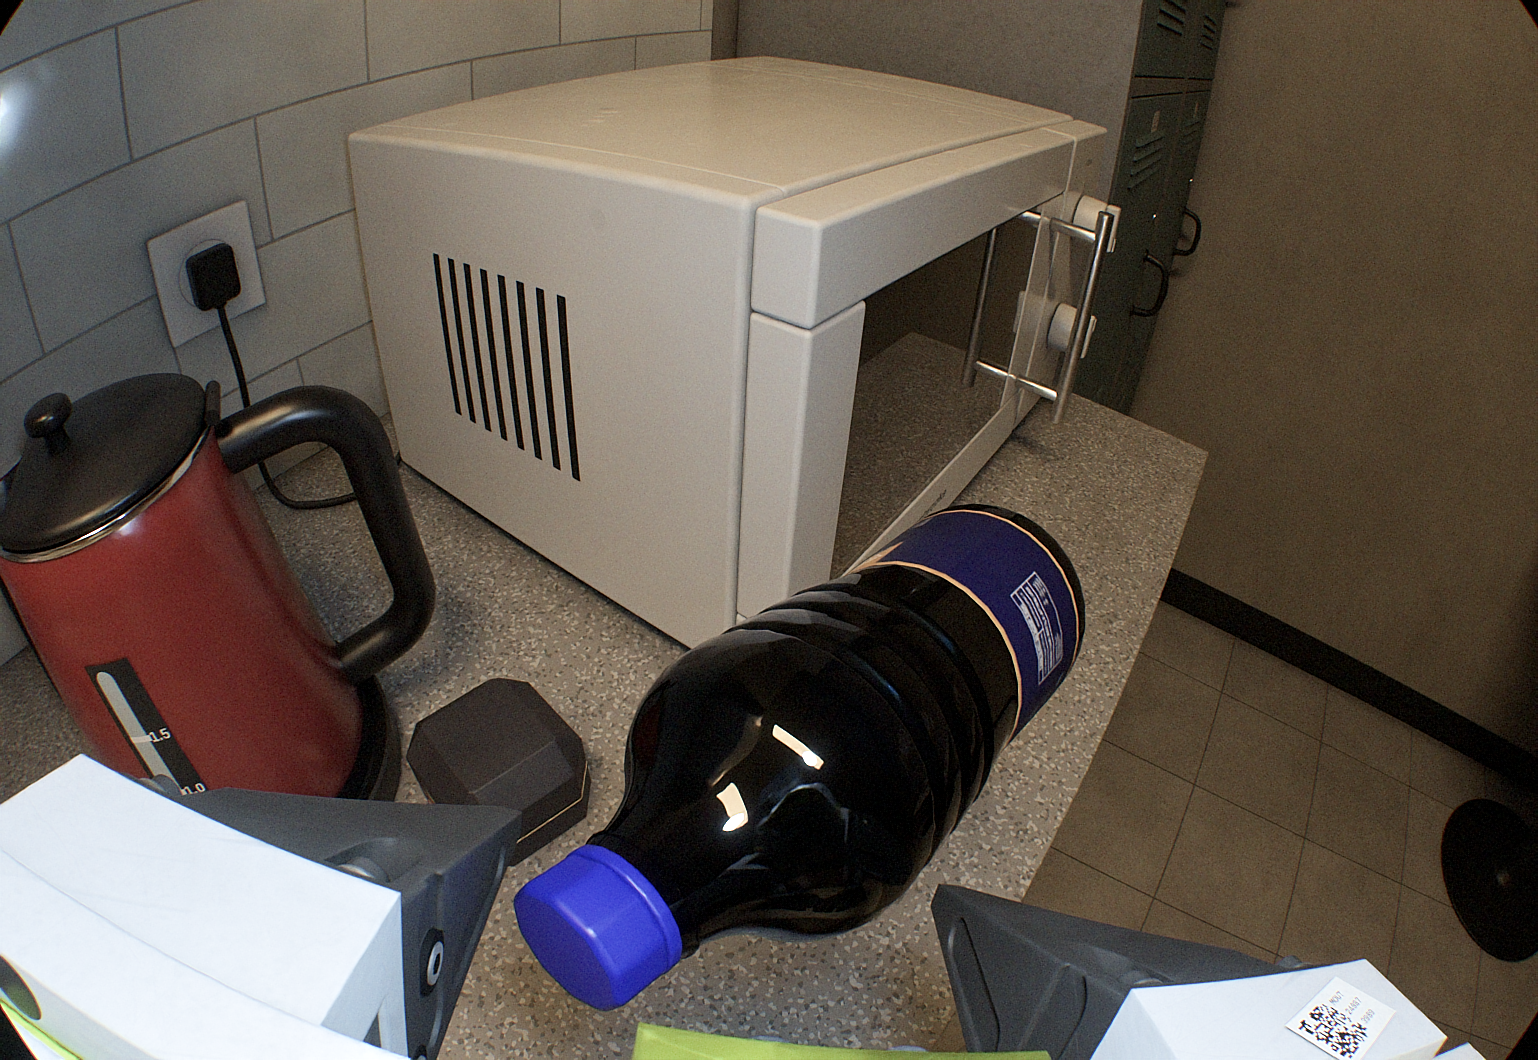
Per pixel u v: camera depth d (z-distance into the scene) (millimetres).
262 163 446
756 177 304
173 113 365
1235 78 1174
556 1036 282
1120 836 1336
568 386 395
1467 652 1344
